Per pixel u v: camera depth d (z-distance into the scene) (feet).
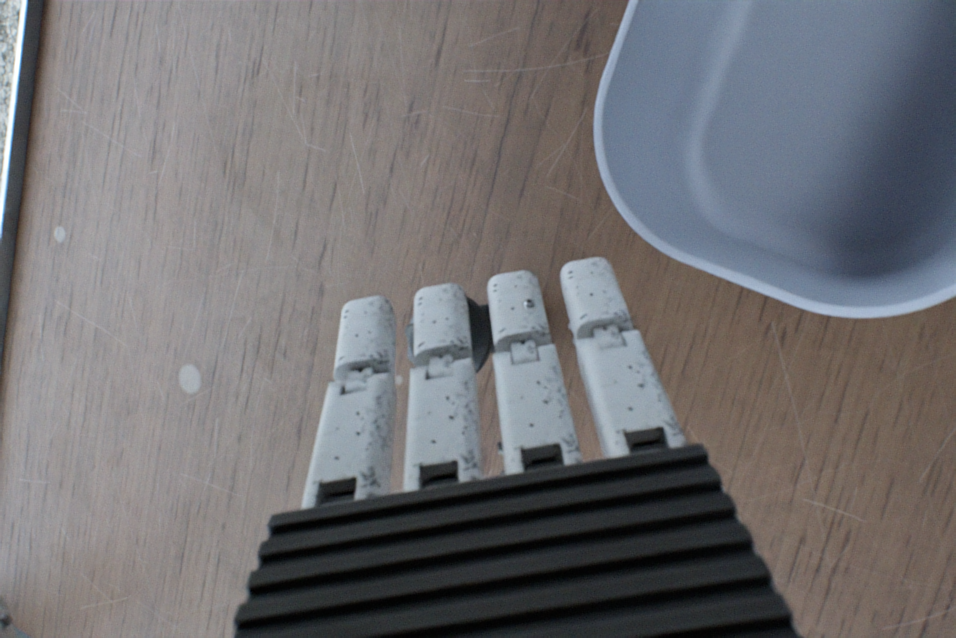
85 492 1.313
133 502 1.267
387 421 0.591
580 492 0.413
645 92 0.736
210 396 1.182
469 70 0.966
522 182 0.948
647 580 0.347
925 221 0.764
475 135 0.969
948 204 0.754
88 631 1.335
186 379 1.200
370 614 0.365
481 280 0.980
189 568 1.226
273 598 0.380
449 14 0.972
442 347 0.643
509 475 0.438
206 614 1.218
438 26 0.979
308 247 1.087
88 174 1.255
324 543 0.411
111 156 1.231
